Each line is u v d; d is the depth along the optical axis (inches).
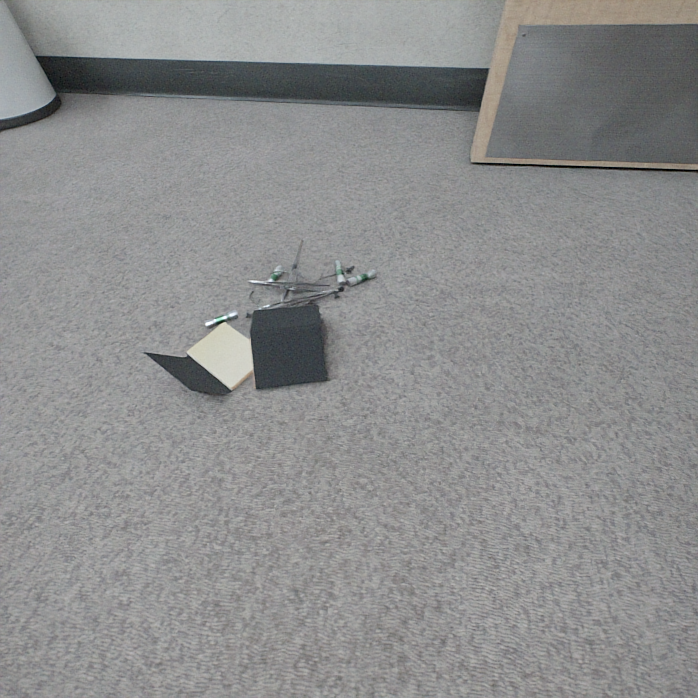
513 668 14.24
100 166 38.55
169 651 14.99
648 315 24.01
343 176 35.41
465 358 22.65
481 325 24.10
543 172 34.36
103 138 42.33
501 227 29.90
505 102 31.09
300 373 21.83
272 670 14.51
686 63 27.49
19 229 32.57
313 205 32.81
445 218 30.90
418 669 14.35
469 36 37.75
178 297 26.79
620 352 22.44
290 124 42.40
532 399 20.85
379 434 20.02
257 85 45.41
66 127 44.47
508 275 26.68
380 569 16.35
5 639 15.46
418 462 19.04
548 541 16.70
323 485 18.57
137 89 48.89
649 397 20.62
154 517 18.02
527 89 30.16
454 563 16.36
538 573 16.01
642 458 18.68
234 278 27.71
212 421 20.90
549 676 14.07
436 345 23.32
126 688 14.39
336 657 14.66
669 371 21.53
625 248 27.83
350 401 21.26
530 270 26.88
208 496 18.50
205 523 17.77
